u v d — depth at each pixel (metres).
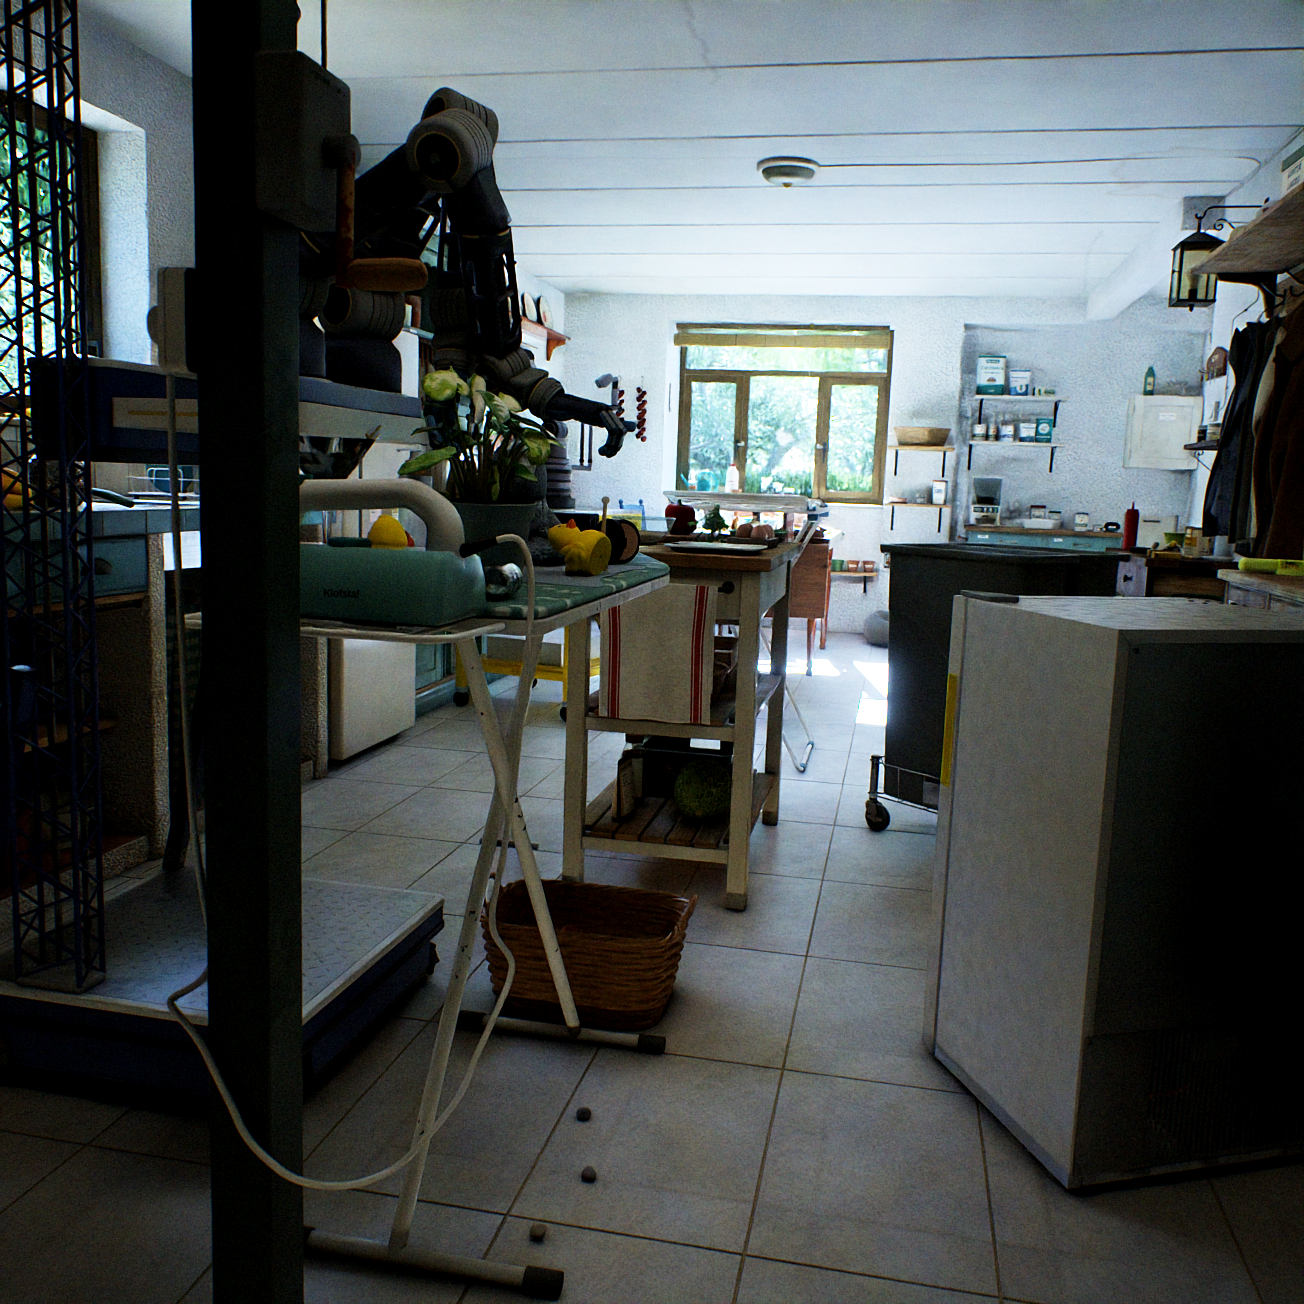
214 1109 1.031
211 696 0.979
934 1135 1.816
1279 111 3.741
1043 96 3.684
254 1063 1.017
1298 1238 1.595
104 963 1.849
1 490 1.720
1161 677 1.582
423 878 2.879
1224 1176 1.735
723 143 4.301
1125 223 5.313
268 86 0.889
